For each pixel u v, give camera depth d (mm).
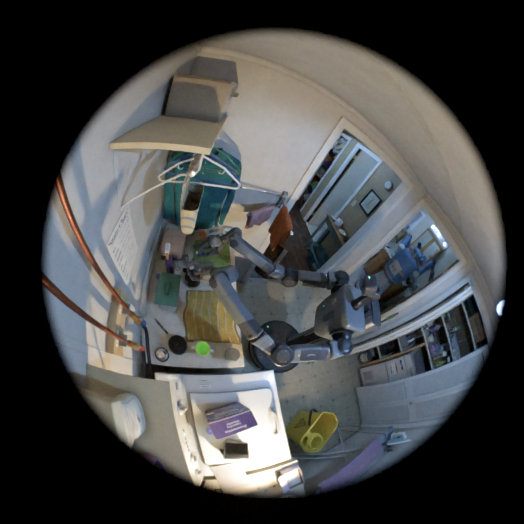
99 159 199
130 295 593
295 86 585
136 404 187
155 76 205
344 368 2085
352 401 1776
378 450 660
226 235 967
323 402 1663
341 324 846
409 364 1404
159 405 236
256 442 570
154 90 260
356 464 557
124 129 243
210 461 399
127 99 171
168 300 785
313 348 731
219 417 482
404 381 1289
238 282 2229
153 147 280
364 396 1729
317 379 1850
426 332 1462
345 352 750
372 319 853
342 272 1099
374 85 257
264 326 1755
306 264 2980
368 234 1829
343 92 509
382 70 150
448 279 1095
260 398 761
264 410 721
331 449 1188
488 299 602
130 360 485
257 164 1021
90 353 211
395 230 1788
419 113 218
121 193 385
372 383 1808
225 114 688
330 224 2603
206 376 742
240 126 774
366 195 2219
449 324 1289
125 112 200
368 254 2179
